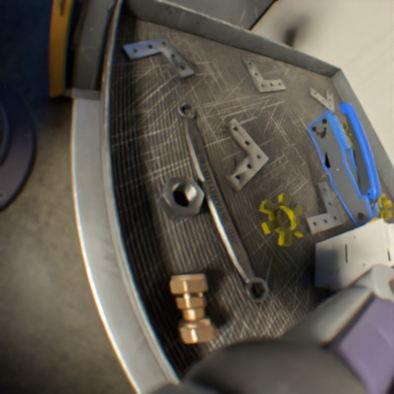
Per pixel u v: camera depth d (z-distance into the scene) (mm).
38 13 582
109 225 120
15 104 408
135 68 191
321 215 277
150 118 182
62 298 320
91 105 148
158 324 99
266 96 335
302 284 206
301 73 455
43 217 401
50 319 246
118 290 99
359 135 319
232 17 756
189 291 115
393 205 441
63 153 562
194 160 194
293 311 180
